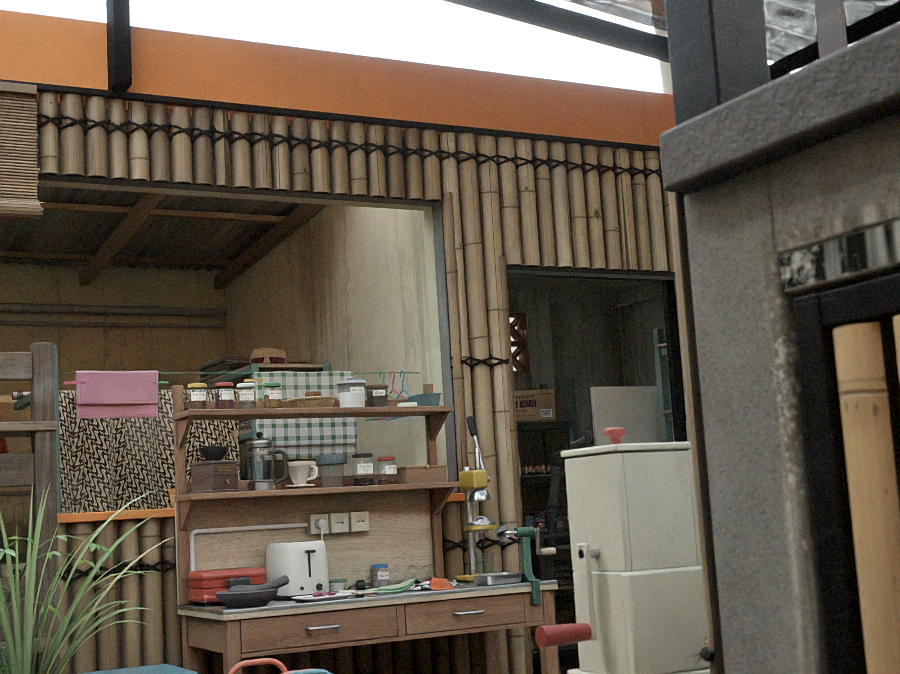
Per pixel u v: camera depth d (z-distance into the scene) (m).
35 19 4.507
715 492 1.003
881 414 0.866
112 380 4.721
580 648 1.514
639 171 5.627
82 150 4.495
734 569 0.983
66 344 7.122
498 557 5.025
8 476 2.687
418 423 5.332
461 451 5.014
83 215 6.351
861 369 0.874
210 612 4.053
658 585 1.448
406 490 4.827
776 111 0.914
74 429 5.010
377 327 5.698
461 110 5.283
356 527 4.664
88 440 5.019
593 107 5.606
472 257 5.172
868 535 0.864
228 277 7.340
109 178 4.550
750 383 0.969
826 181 0.902
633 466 1.467
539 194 5.387
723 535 0.994
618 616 1.448
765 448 0.954
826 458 0.902
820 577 0.906
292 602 4.154
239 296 7.353
